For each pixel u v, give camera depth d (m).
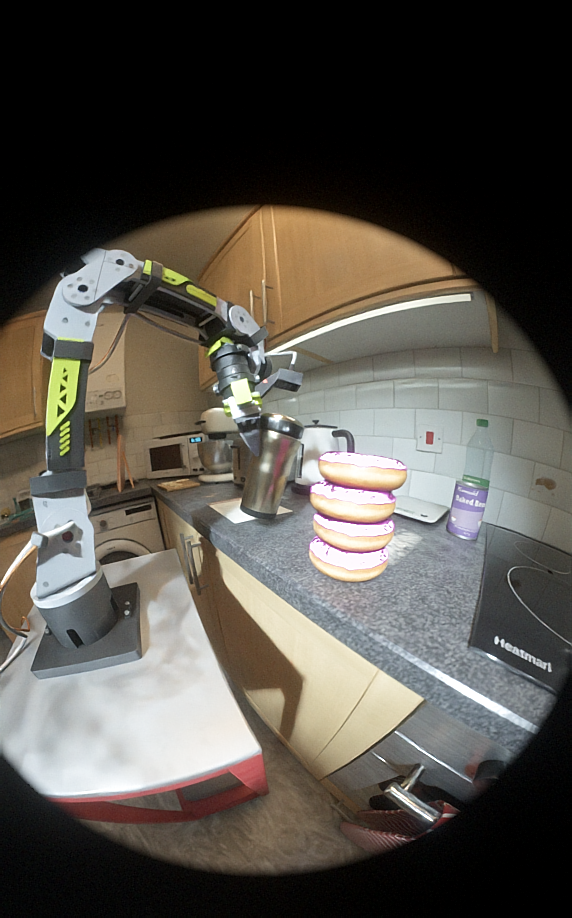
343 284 0.262
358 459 0.186
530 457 0.269
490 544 0.289
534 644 0.094
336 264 0.241
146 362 1.182
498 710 0.071
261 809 0.414
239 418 0.276
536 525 0.293
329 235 0.192
